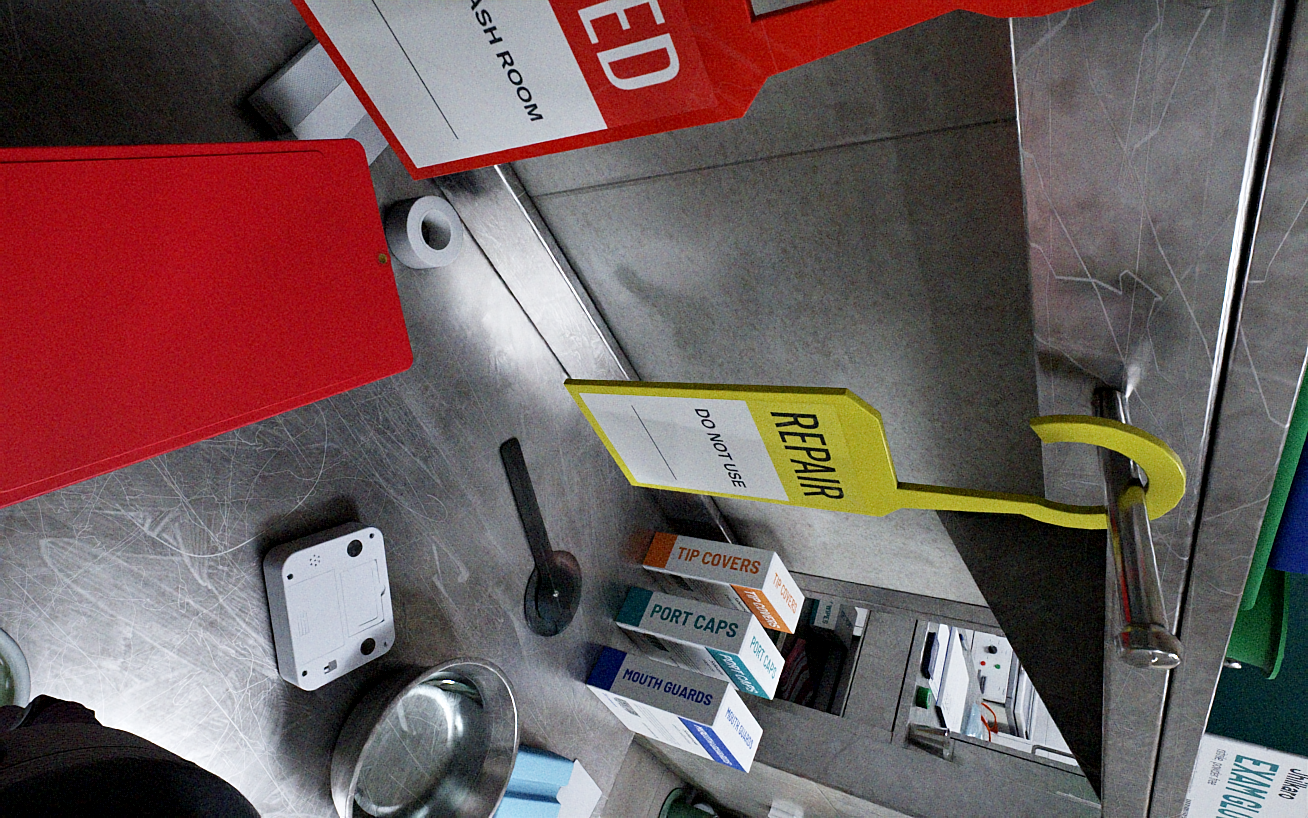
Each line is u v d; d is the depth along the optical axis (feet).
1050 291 0.466
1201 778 1.305
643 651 2.693
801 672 7.179
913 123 1.249
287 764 1.560
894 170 1.333
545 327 2.127
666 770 8.278
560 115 0.416
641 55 0.366
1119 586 0.423
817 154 1.375
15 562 1.165
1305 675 1.191
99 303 1.001
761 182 1.478
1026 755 5.715
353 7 0.416
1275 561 0.719
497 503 2.053
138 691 1.318
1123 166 0.388
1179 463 0.436
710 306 1.837
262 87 1.431
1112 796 1.158
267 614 1.511
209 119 1.378
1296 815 1.259
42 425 0.955
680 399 0.595
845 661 7.717
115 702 1.288
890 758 5.368
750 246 1.625
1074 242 0.433
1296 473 0.636
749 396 0.556
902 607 2.678
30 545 1.180
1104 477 0.470
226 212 1.136
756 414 0.568
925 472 1.999
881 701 6.120
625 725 2.629
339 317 1.306
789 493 0.639
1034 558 1.880
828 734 5.670
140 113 1.284
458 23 0.396
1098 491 0.592
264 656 1.509
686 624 2.416
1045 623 1.763
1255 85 0.337
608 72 0.381
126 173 1.022
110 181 1.006
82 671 1.246
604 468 2.460
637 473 0.726
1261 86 0.337
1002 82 1.138
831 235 1.508
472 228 1.905
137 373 1.043
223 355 1.141
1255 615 0.891
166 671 1.355
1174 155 0.373
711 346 1.960
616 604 2.551
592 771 2.475
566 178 1.697
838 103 1.278
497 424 2.041
